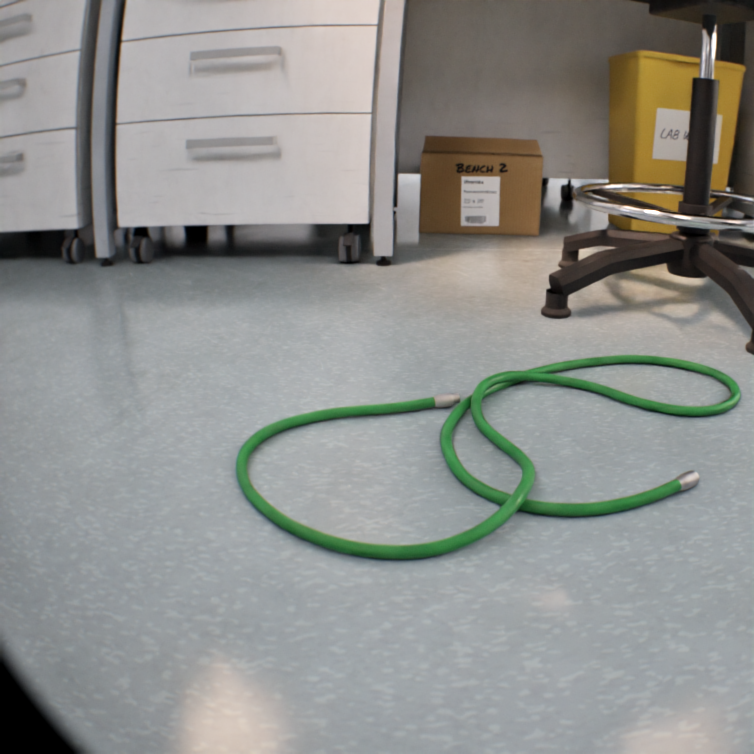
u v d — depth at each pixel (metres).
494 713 0.304
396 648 0.347
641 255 1.109
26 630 0.238
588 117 2.022
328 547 0.432
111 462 0.475
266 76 1.125
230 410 0.627
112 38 1.001
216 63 1.086
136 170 1.090
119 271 1.095
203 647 0.302
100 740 0.189
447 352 0.866
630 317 1.076
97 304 0.889
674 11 1.085
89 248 1.261
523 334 0.960
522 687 0.328
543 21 1.903
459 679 0.328
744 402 0.766
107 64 1.005
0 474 0.387
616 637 0.378
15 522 0.337
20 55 0.917
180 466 0.502
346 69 1.166
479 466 0.589
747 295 0.963
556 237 1.706
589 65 1.977
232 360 0.757
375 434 0.626
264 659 0.309
